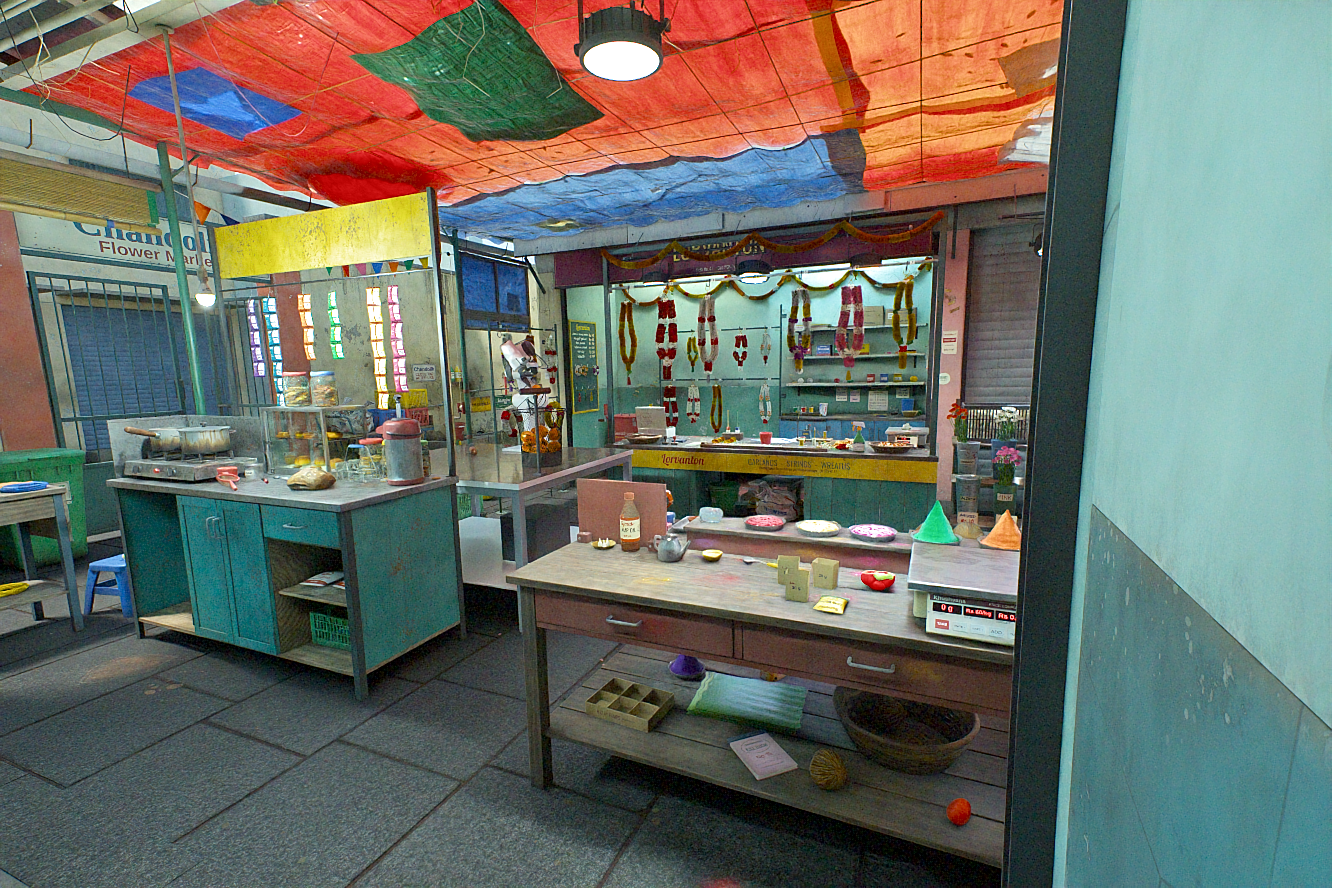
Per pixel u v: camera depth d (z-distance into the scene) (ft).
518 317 21.415
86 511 17.034
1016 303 16.346
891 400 21.777
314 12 7.646
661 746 6.254
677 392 25.205
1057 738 2.088
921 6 7.485
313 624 9.323
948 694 4.681
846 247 17.298
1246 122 0.991
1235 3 1.064
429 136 11.493
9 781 7.083
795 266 17.943
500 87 8.893
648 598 5.571
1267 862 0.837
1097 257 1.851
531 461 11.488
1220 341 1.030
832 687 7.313
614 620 5.753
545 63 8.666
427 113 9.943
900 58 8.769
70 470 15.102
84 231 16.765
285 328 21.575
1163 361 1.284
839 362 22.332
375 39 8.116
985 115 10.465
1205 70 1.167
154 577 10.899
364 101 9.928
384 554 8.729
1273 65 0.922
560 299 22.112
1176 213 1.262
